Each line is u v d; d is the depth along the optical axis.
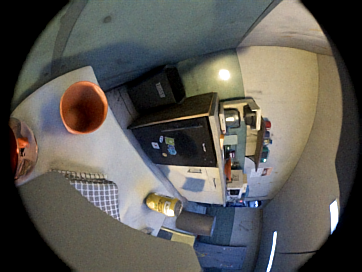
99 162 0.189
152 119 0.940
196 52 0.731
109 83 0.576
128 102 1.060
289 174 1.392
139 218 0.255
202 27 0.256
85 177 0.136
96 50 0.151
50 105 0.080
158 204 0.271
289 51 0.480
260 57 0.695
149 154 1.197
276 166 1.405
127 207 0.230
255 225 2.333
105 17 0.064
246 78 0.893
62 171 0.095
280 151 1.219
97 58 0.193
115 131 0.239
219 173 0.965
